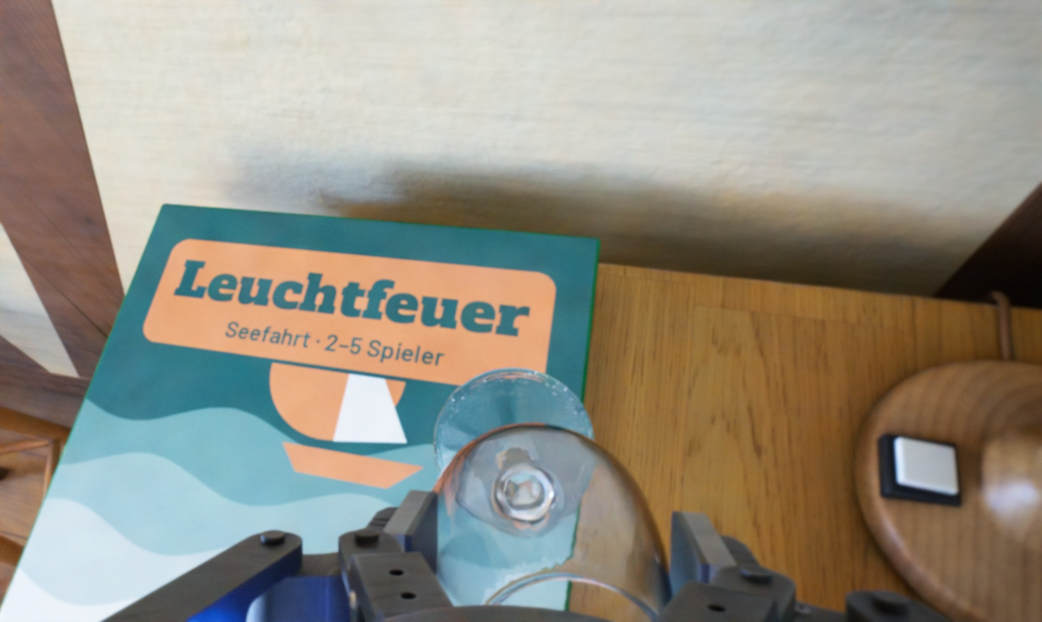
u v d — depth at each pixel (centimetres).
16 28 50.6
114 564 41.6
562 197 51.8
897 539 37.0
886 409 39.8
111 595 40.8
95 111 57.1
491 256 45.3
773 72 38.4
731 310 45.8
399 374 43.0
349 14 42.2
